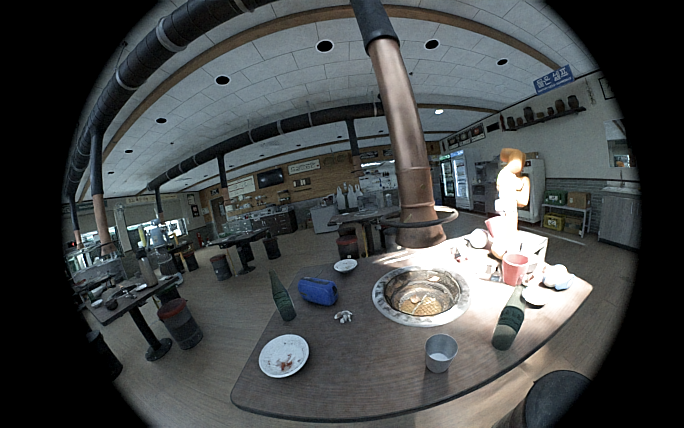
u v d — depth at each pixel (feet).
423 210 1.513
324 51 3.916
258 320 4.546
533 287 1.080
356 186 19.891
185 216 16.494
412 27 2.971
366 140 16.346
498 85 5.423
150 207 10.948
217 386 1.957
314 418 0.600
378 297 1.880
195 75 2.855
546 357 1.270
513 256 1.483
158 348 2.281
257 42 2.792
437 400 0.599
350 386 0.840
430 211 1.521
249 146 10.848
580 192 3.796
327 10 2.206
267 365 0.963
